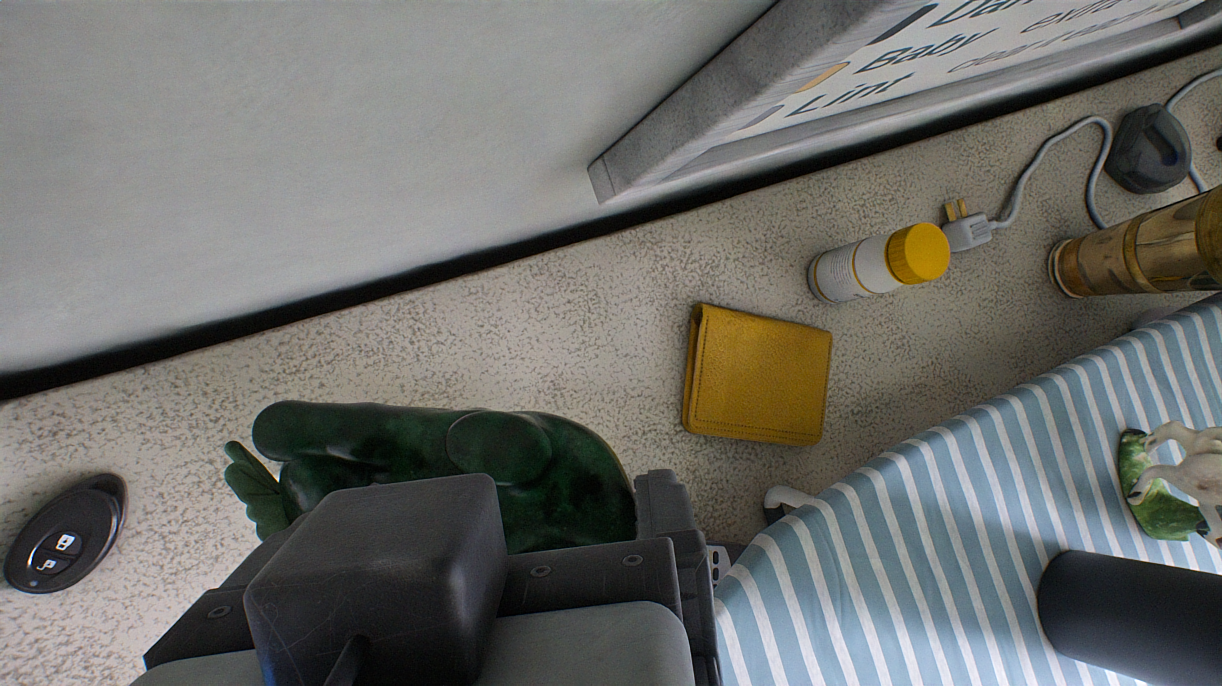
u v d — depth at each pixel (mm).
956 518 521
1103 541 574
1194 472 541
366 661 117
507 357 519
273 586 115
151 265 289
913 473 509
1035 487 551
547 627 132
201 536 443
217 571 445
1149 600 484
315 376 471
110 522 417
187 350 545
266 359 461
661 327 568
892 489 501
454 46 182
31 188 190
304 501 228
